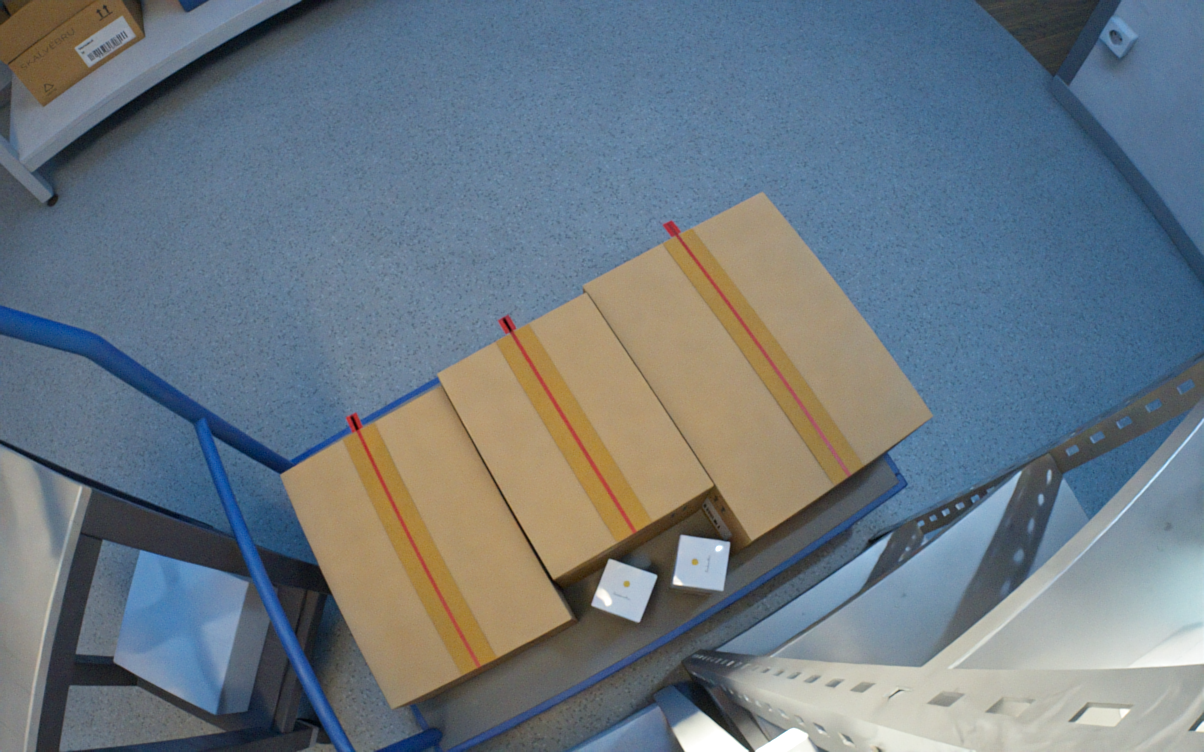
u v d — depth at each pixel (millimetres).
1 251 1531
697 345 964
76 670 817
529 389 936
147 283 1456
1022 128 1511
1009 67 1581
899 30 1621
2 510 487
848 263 1396
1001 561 658
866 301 1368
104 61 1462
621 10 1654
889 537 1081
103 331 1422
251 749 845
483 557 884
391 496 911
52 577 468
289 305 1415
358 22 1690
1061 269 1379
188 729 1134
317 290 1423
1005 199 1441
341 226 1472
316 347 1381
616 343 953
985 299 1361
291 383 1358
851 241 1413
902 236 1414
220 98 1633
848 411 926
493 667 996
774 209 1030
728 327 970
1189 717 100
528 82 1580
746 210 1031
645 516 877
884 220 1428
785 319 972
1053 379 1297
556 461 905
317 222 1479
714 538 1046
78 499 490
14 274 1500
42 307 1458
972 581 653
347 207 1487
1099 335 1325
